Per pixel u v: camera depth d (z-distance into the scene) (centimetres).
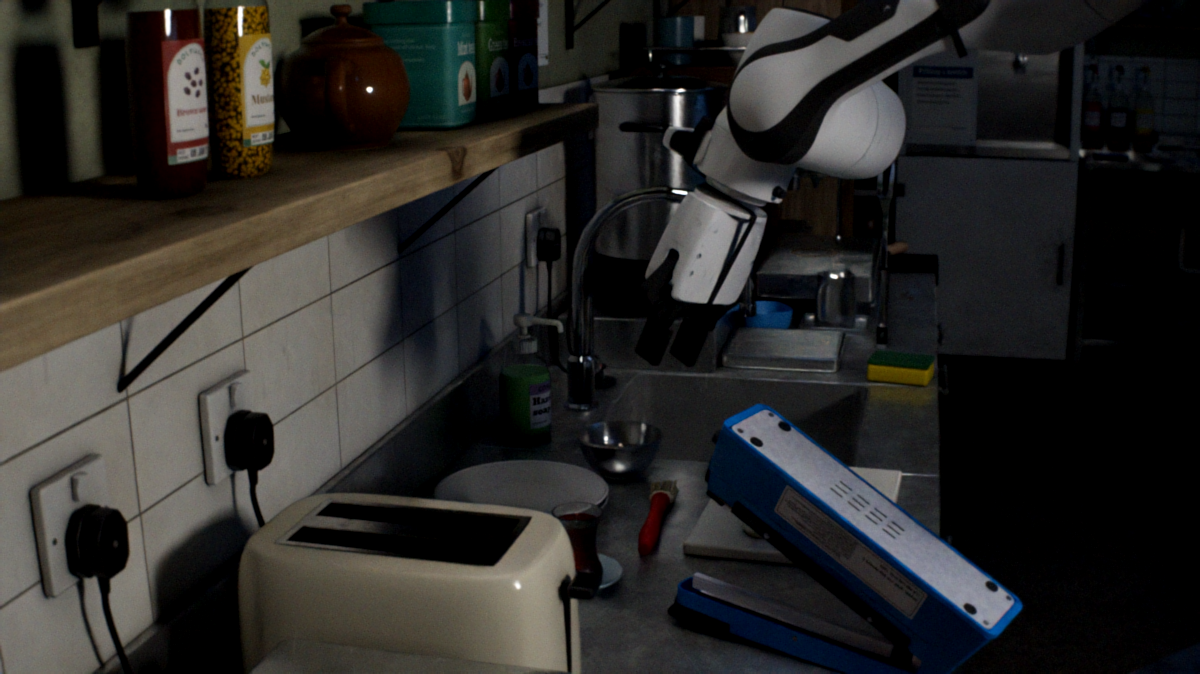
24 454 92.6
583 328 201.6
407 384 166.9
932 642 114.9
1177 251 579.9
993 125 552.0
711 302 131.6
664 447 226.3
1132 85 570.7
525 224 213.5
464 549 105.5
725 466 123.7
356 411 151.7
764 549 147.4
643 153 219.2
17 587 92.0
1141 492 413.7
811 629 125.0
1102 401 510.5
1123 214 585.4
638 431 179.7
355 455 152.0
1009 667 305.5
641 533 151.8
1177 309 589.2
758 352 225.8
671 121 217.6
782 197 125.4
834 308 247.9
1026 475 432.0
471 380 187.4
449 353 181.6
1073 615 330.7
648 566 147.2
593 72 256.1
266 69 96.6
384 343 159.0
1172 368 555.2
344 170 100.3
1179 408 499.5
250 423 119.3
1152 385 530.8
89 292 63.0
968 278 542.4
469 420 187.5
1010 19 102.0
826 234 331.7
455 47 128.5
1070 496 412.3
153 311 109.1
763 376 220.9
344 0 144.7
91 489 99.0
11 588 91.3
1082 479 426.8
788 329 241.0
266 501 130.7
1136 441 462.7
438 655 100.2
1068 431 475.4
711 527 153.8
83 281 62.4
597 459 171.7
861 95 114.4
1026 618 330.2
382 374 158.8
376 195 97.3
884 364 215.1
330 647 98.0
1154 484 420.2
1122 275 571.6
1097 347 591.1
